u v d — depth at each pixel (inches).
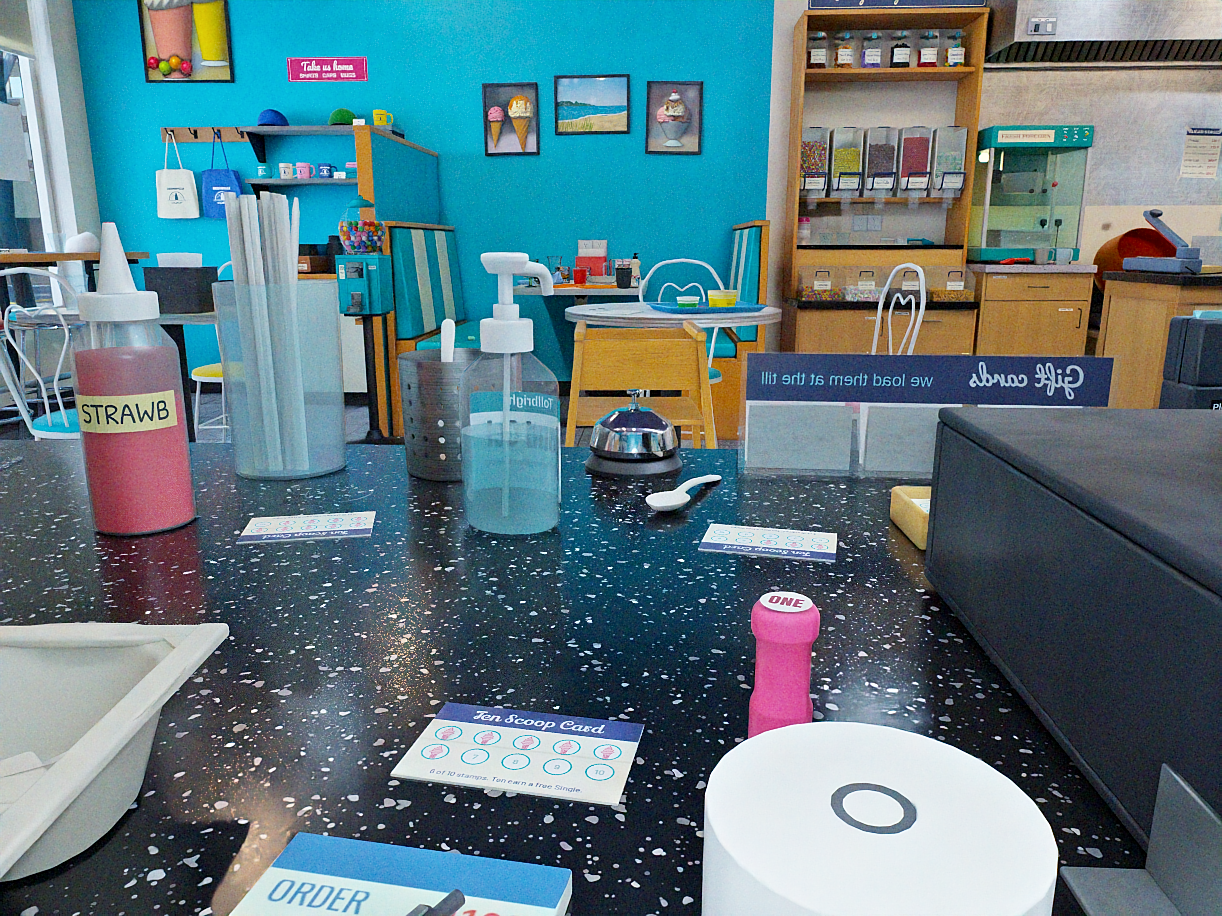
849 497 27.16
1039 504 14.15
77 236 204.58
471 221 221.52
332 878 10.33
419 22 211.44
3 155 200.96
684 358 95.70
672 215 218.47
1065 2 176.60
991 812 7.06
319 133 215.45
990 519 16.21
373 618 18.39
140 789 12.61
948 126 199.41
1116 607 11.75
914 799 7.23
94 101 219.89
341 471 30.31
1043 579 13.97
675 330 107.72
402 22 211.65
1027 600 14.56
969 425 17.47
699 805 12.25
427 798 12.41
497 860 10.63
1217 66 203.81
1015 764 13.21
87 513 25.59
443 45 212.33
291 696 15.21
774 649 11.77
